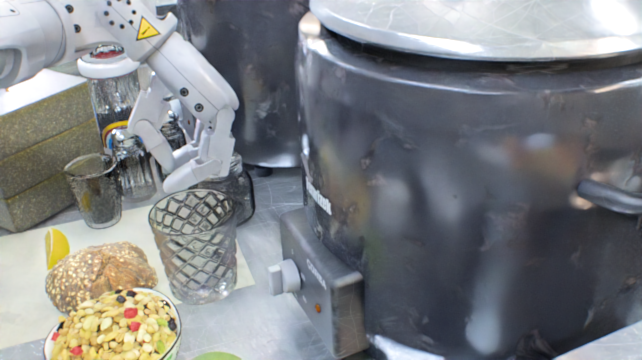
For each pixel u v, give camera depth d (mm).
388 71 413
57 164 794
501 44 379
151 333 528
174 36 545
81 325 527
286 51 767
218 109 547
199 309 642
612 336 365
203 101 542
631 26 387
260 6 743
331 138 465
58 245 721
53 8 488
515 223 417
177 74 537
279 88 792
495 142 390
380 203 451
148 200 835
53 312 648
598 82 381
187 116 887
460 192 414
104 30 523
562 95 375
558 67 399
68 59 514
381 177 440
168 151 582
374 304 503
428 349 493
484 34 386
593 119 382
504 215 415
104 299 546
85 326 518
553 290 446
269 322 621
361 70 421
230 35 775
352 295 502
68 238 765
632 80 382
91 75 837
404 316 488
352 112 434
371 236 472
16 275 705
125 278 646
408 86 400
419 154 413
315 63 461
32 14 467
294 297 652
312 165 511
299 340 598
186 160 616
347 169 462
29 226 781
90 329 518
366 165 444
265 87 795
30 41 450
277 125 819
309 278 539
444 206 424
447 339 481
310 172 521
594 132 385
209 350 592
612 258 444
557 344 474
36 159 766
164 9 1102
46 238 754
